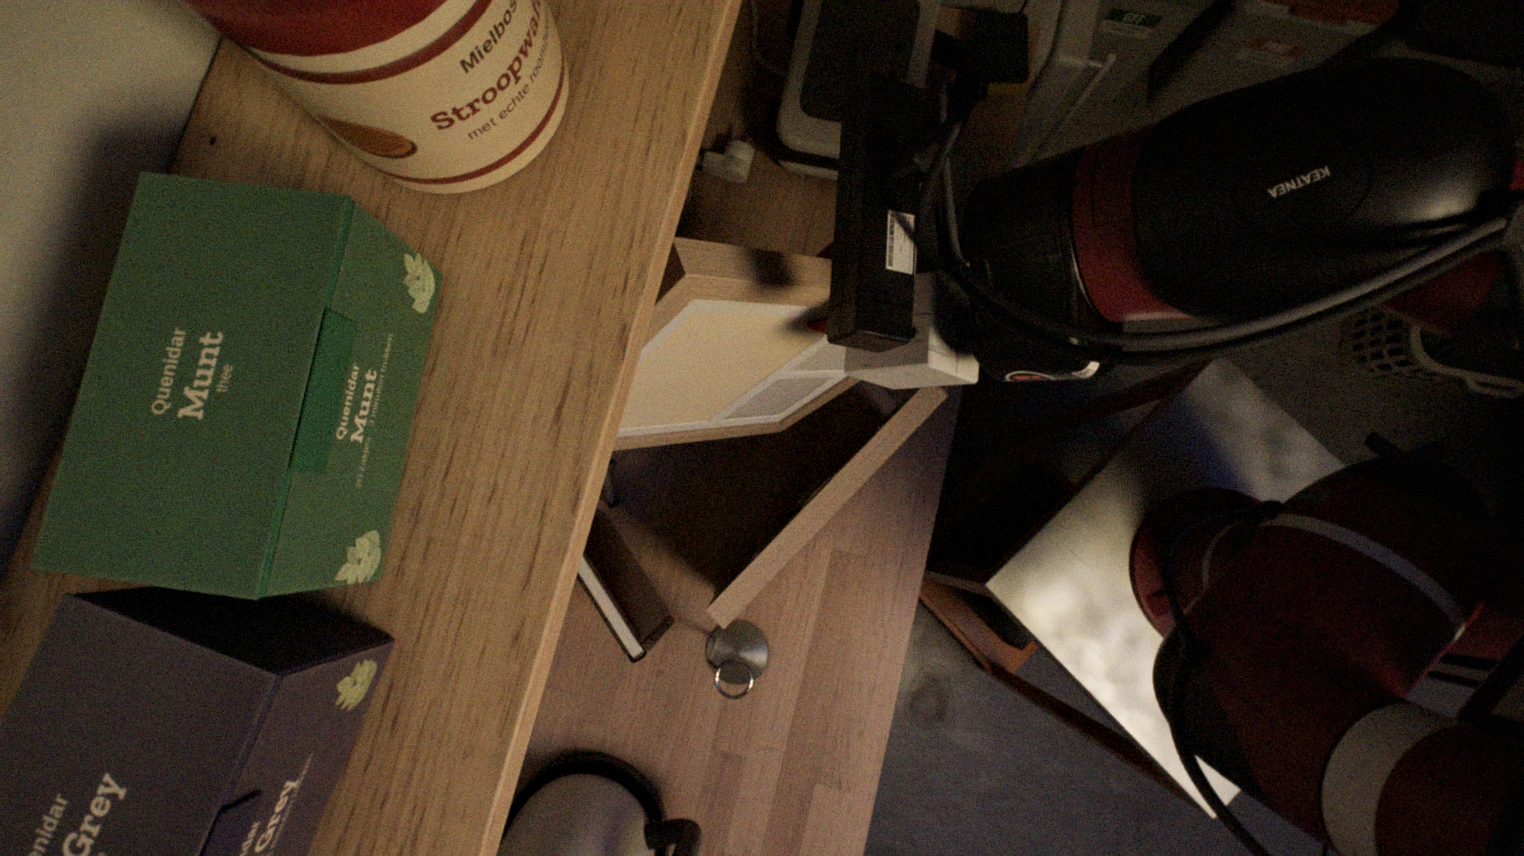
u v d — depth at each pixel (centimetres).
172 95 29.6
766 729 79.7
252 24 19.1
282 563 21.1
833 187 89.7
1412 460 54.8
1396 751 40.2
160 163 29.9
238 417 21.1
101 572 20.5
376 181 29.6
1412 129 22.9
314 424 21.5
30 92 24.6
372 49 20.7
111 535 20.6
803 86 82.3
